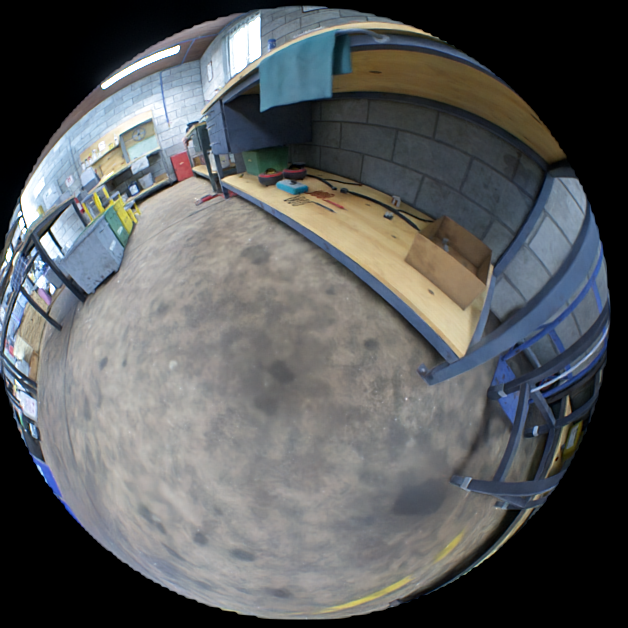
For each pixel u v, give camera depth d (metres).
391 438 0.389
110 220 0.784
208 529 0.213
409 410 0.428
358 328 0.587
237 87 0.299
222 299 0.668
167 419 0.411
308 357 0.537
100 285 0.806
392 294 0.441
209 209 1.197
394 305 0.454
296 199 0.731
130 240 1.124
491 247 0.484
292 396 0.473
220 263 0.790
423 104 0.276
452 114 0.229
